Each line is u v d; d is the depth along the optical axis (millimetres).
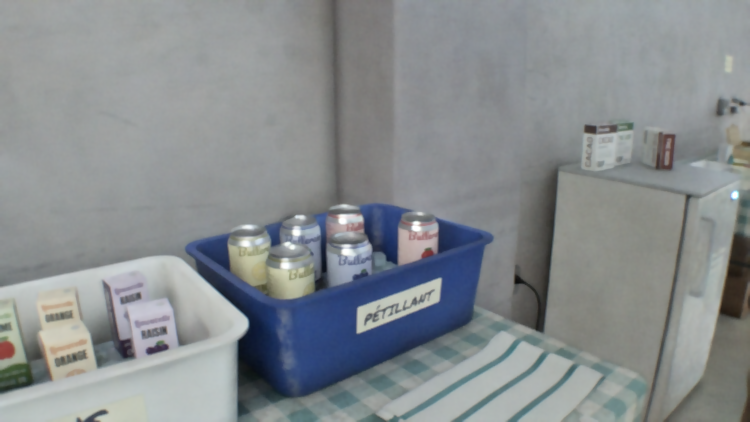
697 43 2617
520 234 1844
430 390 697
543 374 727
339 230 912
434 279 799
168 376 523
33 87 845
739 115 3375
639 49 2169
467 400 677
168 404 531
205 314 660
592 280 1735
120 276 679
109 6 896
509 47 1273
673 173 1670
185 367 532
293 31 1146
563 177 1758
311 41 1180
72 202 932
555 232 1823
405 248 879
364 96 1165
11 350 584
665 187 1477
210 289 667
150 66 972
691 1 2482
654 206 1517
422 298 793
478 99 1239
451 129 1203
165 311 583
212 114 1074
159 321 581
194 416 555
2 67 803
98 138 939
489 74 1246
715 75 2892
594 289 1734
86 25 878
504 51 1264
